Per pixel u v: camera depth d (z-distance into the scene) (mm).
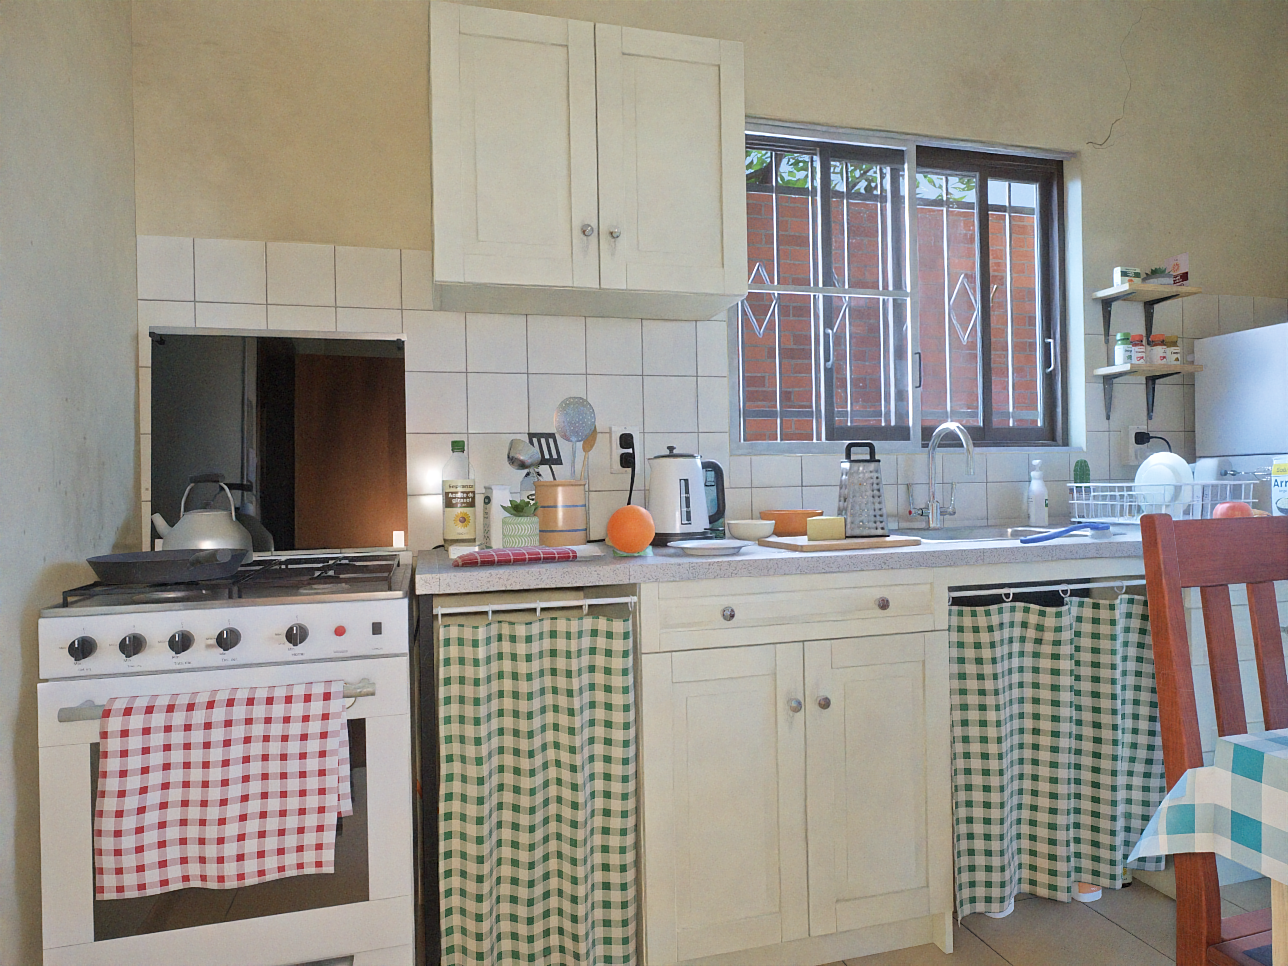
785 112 2249
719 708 1580
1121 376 2478
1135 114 2574
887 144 2355
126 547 1729
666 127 1843
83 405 1525
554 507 1799
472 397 2018
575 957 1487
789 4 2254
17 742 1257
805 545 1695
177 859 1241
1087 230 2522
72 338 1483
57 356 1420
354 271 1945
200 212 1857
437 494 1997
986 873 1754
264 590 1494
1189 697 1024
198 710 1245
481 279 1728
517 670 1470
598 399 2104
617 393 2117
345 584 1563
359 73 1951
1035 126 2471
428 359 1990
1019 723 1820
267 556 1832
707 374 2184
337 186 1937
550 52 1776
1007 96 2445
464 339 2014
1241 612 1931
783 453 2256
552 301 1913
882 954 1737
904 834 1688
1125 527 2254
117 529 1681
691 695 1567
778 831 1613
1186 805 853
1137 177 2575
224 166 1871
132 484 1772
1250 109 2701
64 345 1449
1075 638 1874
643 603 1536
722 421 2195
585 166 1789
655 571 1517
